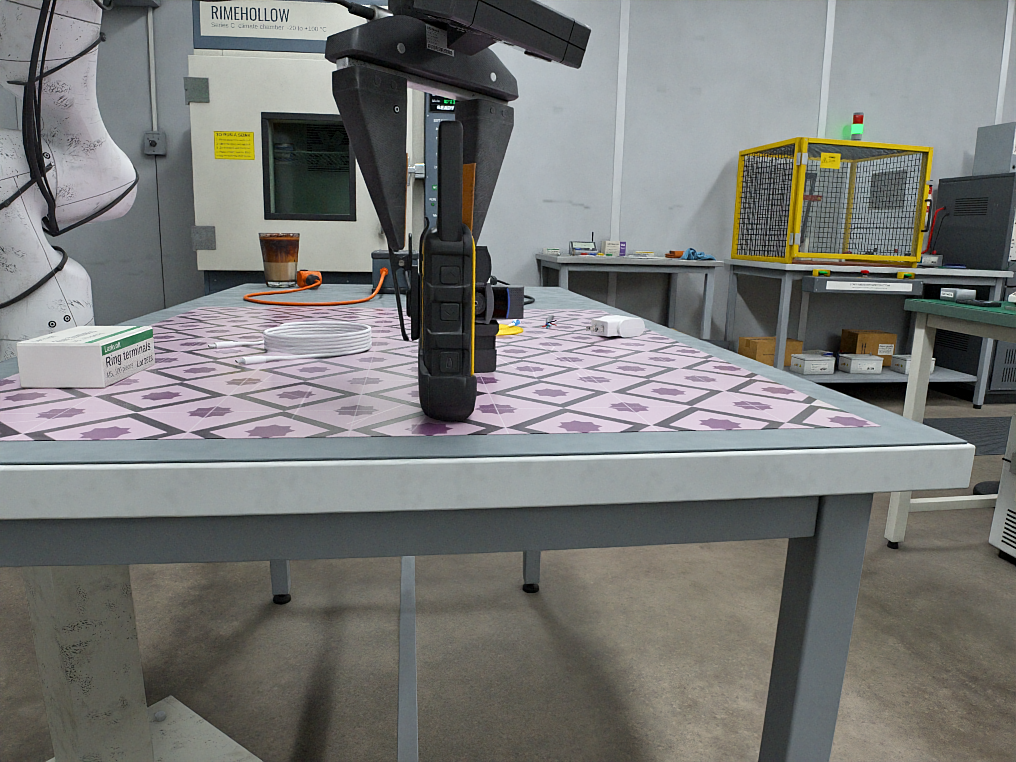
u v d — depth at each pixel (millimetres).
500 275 4060
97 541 407
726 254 4237
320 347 670
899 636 1583
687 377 618
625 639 1564
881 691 1381
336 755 1182
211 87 2511
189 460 365
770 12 3968
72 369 511
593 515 452
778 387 585
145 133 3572
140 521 409
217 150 2559
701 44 3950
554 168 3977
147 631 1528
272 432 417
